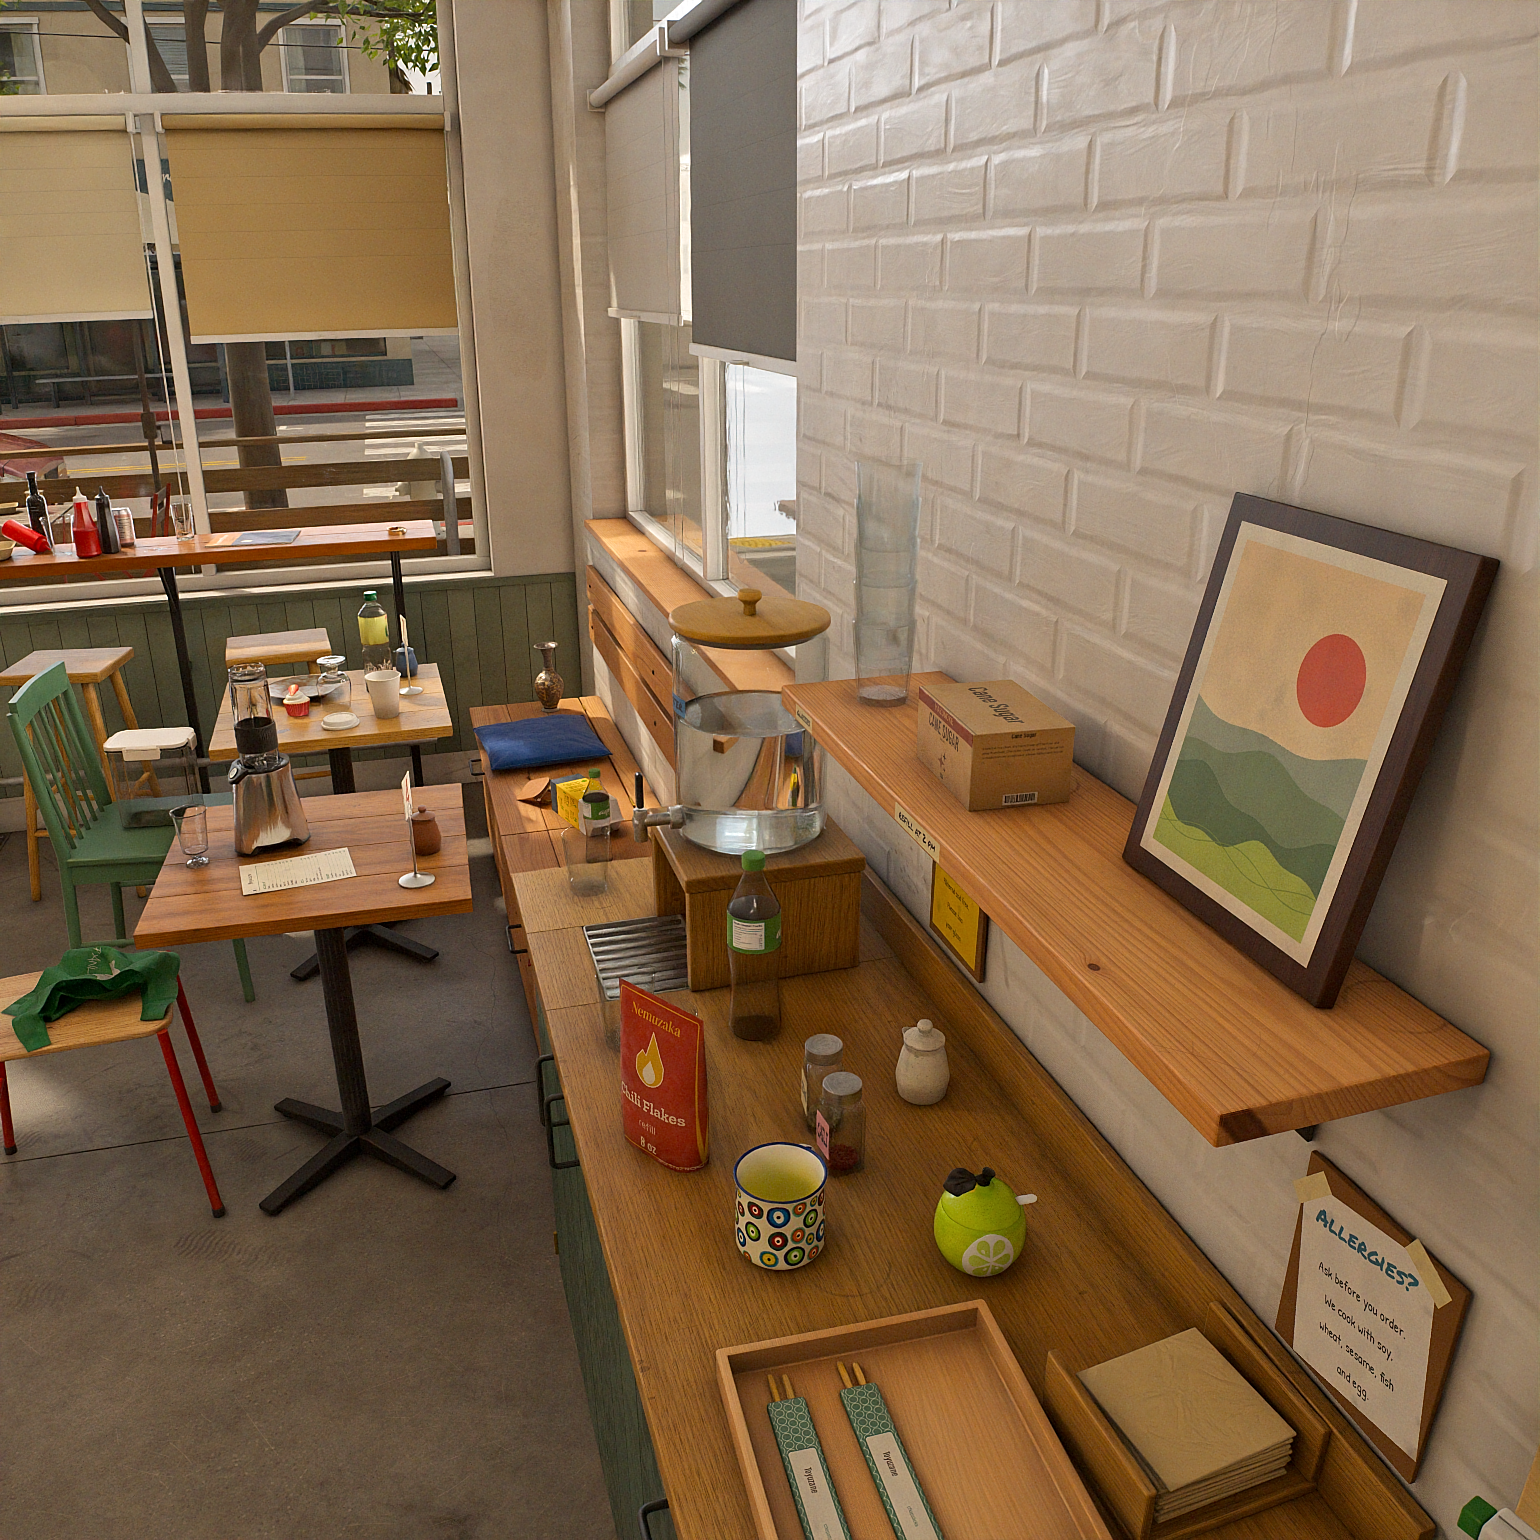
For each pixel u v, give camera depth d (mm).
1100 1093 1307
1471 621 762
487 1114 2948
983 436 1407
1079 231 1168
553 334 4430
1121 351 1125
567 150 3944
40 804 3120
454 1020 3326
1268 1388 1013
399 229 4241
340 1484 2010
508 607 4714
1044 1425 1011
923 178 1479
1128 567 1155
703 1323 1159
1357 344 847
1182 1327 1147
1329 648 860
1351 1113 772
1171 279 1041
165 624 4383
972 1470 1000
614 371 4051
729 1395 1043
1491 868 786
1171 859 997
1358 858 817
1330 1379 969
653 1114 1357
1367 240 826
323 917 2303
